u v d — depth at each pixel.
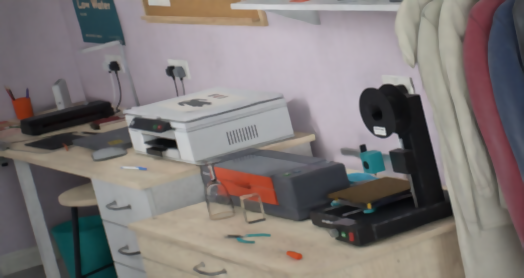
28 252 6.379
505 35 3.128
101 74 6.304
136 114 4.998
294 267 3.774
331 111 4.826
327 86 4.802
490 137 3.249
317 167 4.281
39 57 6.416
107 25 6.095
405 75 4.414
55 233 5.902
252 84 5.218
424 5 3.440
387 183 4.150
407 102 3.875
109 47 6.154
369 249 3.825
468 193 3.382
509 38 3.132
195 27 5.456
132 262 4.873
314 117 4.927
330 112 4.833
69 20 6.426
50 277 5.634
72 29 6.427
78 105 5.964
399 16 3.416
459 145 3.369
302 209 4.218
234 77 5.315
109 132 5.467
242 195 4.454
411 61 3.419
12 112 6.354
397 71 4.443
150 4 5.676
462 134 3.314
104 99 6.354
